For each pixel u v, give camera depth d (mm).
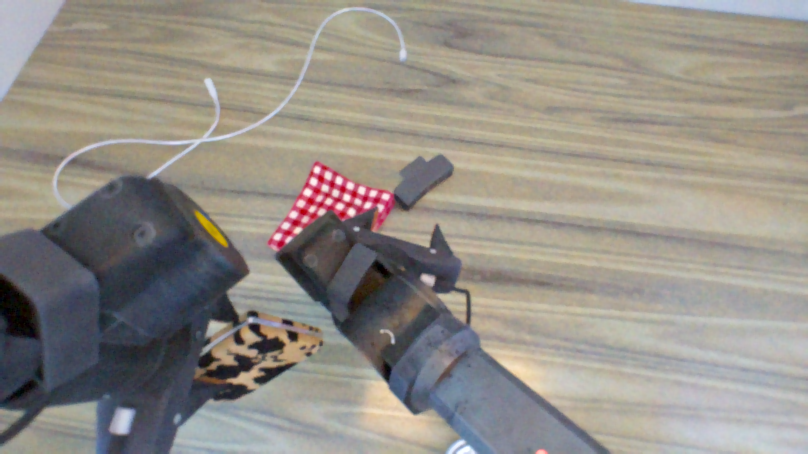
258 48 739
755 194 632
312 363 536
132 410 243
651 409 517
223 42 744
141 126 674
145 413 245
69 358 160
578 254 594
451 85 709
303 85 707
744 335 552
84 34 750
